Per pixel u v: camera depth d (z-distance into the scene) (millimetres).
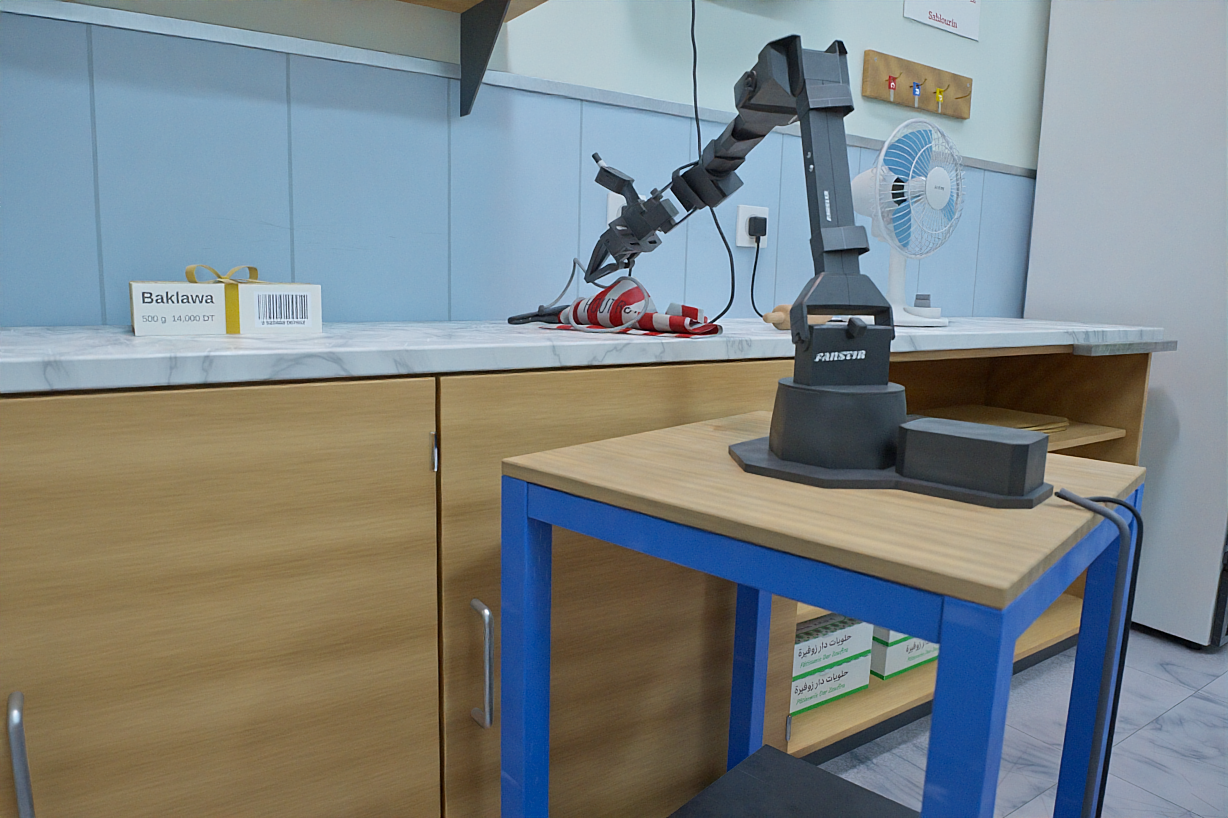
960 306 2164
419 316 1337
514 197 1401
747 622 1171
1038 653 1917
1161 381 2011
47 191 1032
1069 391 2075
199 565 789
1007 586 503
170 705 792
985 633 510
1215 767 1501
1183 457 1980
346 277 1263
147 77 1075
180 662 792
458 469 930
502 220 1395
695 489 717
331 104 1213
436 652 948
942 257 2091
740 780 1038
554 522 774
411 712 941
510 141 1382
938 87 1959
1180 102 1929
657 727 1161
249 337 943
